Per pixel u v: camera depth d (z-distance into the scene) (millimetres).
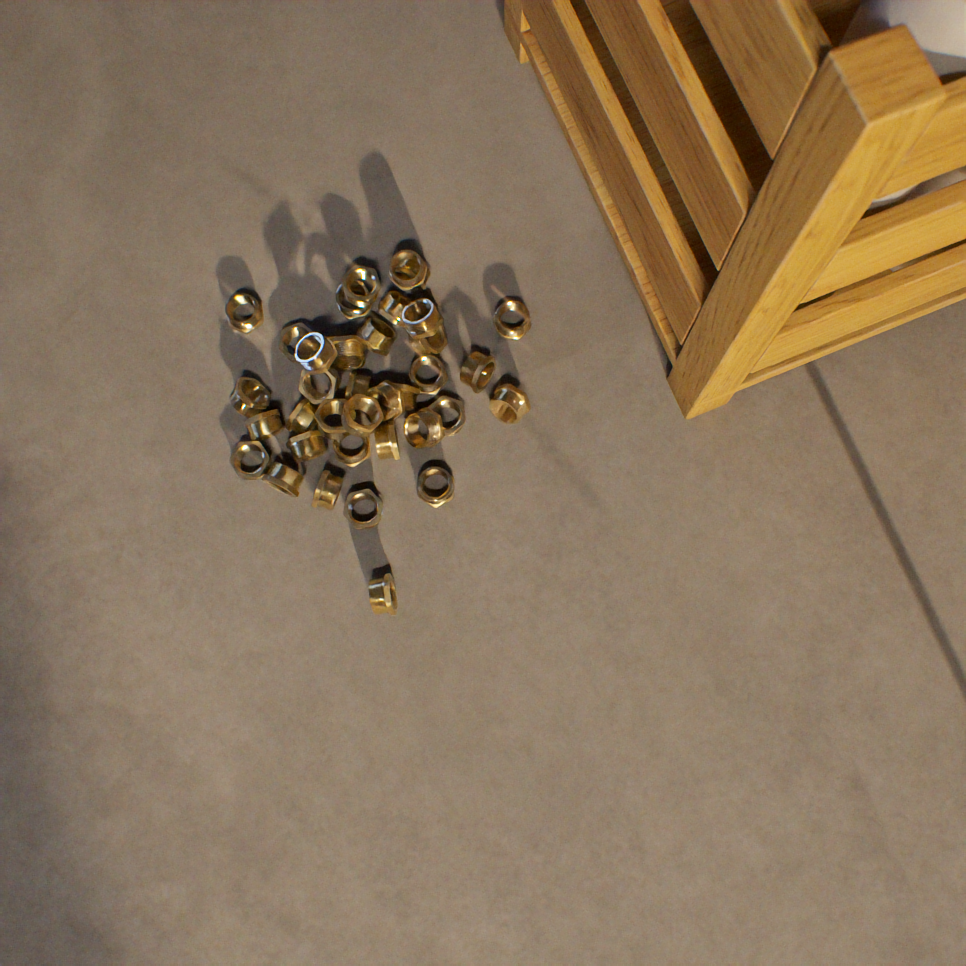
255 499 813
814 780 767
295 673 786
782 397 826
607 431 821
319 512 810
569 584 798
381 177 866
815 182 472
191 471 818
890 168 467
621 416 824
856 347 834
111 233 859
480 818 764
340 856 759
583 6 847
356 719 779
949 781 766
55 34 897
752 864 755
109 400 830
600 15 653
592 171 817
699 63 836
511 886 754
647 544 803
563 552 803
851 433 819
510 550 803
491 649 788
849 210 500
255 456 820
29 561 804
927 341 834
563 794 767
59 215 862
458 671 785
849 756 770
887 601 793
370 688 783
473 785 768
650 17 586
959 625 789
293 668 787
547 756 772
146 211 863
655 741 774
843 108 425
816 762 769
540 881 754
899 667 783
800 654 785
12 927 750
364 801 767
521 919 749
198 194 865
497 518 808
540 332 838
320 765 772
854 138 426
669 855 757
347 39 893
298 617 794
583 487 812
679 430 821
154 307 845
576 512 809
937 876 752
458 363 833
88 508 813
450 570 800
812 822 761
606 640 789
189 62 890
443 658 787
